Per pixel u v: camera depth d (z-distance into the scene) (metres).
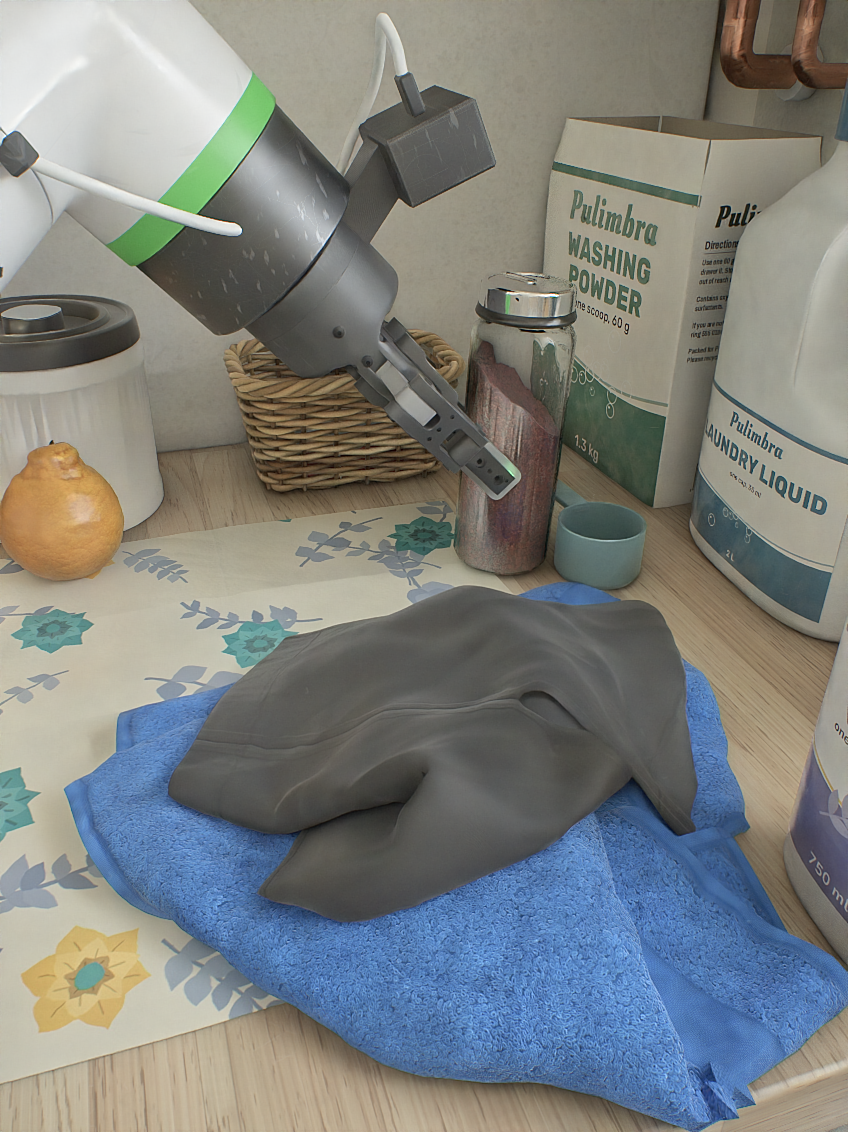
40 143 0.351
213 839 0.355
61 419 0.560
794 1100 0.300
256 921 0.321
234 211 0.400
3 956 0.332
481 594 0.434
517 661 0.382
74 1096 0.290
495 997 0.284
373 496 0.669
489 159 0.433
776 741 0.440
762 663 0.495
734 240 0.573
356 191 0.445
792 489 0.495
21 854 0.373
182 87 0.375
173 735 0.404
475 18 0.660
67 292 0.661
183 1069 0.298
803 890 0.350
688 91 0.734
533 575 0.573
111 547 0.548
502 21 0.666
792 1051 0.294
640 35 0.701
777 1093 0.294
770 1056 0.289
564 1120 0.285
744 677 0.484
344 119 0.664
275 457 0.648
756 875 0.351
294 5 0.621
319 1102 0.289
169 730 0.419
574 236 0.686
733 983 0.312
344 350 0.459
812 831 0.341
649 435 0.640
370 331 0.458
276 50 0.630
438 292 0.748
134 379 0.594
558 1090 0.293
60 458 0.528
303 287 0.437
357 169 0.448
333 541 0.607
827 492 0.476
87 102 0.362
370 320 0.456
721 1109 0.273
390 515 0.641
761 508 0.522
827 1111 0.312
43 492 0.522
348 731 0.381
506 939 0.294
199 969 0.328
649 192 0.594
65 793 0.383
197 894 0.331
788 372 0.485
